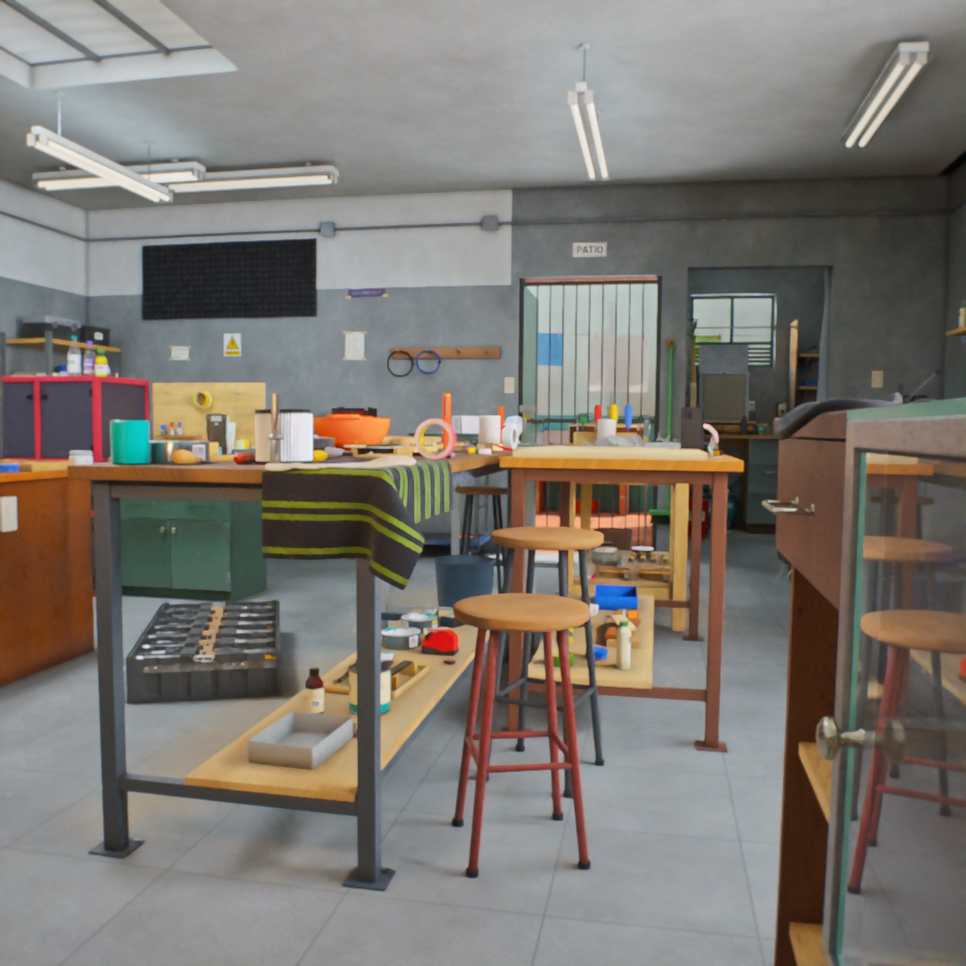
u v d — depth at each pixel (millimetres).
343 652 3669
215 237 6951
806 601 1065
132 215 7078
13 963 1490
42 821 2045
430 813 2135
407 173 6103
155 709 2889
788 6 3588
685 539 4079
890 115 4812
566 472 2619
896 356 6048
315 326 6839
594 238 6391
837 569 710
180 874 1817
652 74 4331
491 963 1526
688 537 7655
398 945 1577
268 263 6867
